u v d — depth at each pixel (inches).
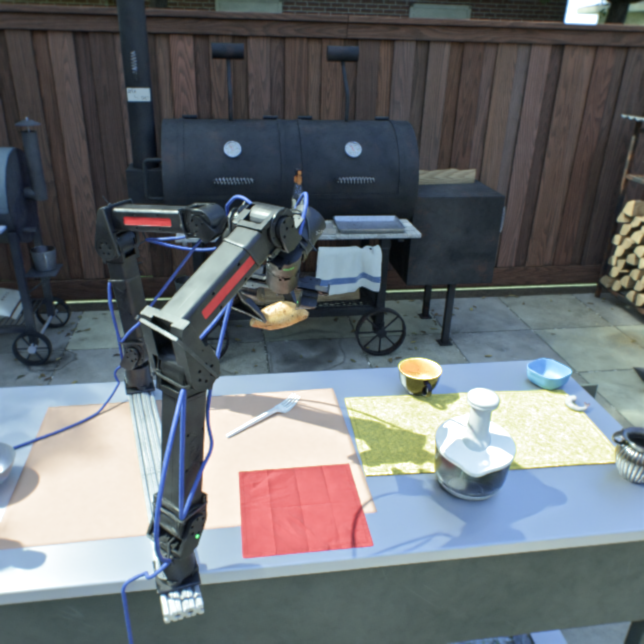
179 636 43.81
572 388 63.61
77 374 132.60
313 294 43.14
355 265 120.16
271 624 44.69
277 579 42.82
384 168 126.37
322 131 126.70
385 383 63.54
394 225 124.11
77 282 166.46
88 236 161.79
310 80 154.01
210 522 44.89
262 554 42.23
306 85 153.77
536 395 61.85
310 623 45.26
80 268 165.93
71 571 40.53
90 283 167.12
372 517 45.80
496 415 58.37
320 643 46.39
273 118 131.05
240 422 56.49
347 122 130.48
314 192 125.67
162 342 35.16
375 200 128.61
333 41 150.38
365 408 58.88
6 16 137.38
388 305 171.03
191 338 32.29
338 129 127.65
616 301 178.12
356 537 43.89
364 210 129.99
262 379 63.62
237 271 34.88
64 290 166.88
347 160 125.16
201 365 33.53
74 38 142.46
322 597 44.27
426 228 134.63
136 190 128.02
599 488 49.46
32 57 142.12
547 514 46.58
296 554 42.36
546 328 160.17
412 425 56.50
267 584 42.88
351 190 126.64
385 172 126.51
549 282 188.59
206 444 53.33
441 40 153.30
